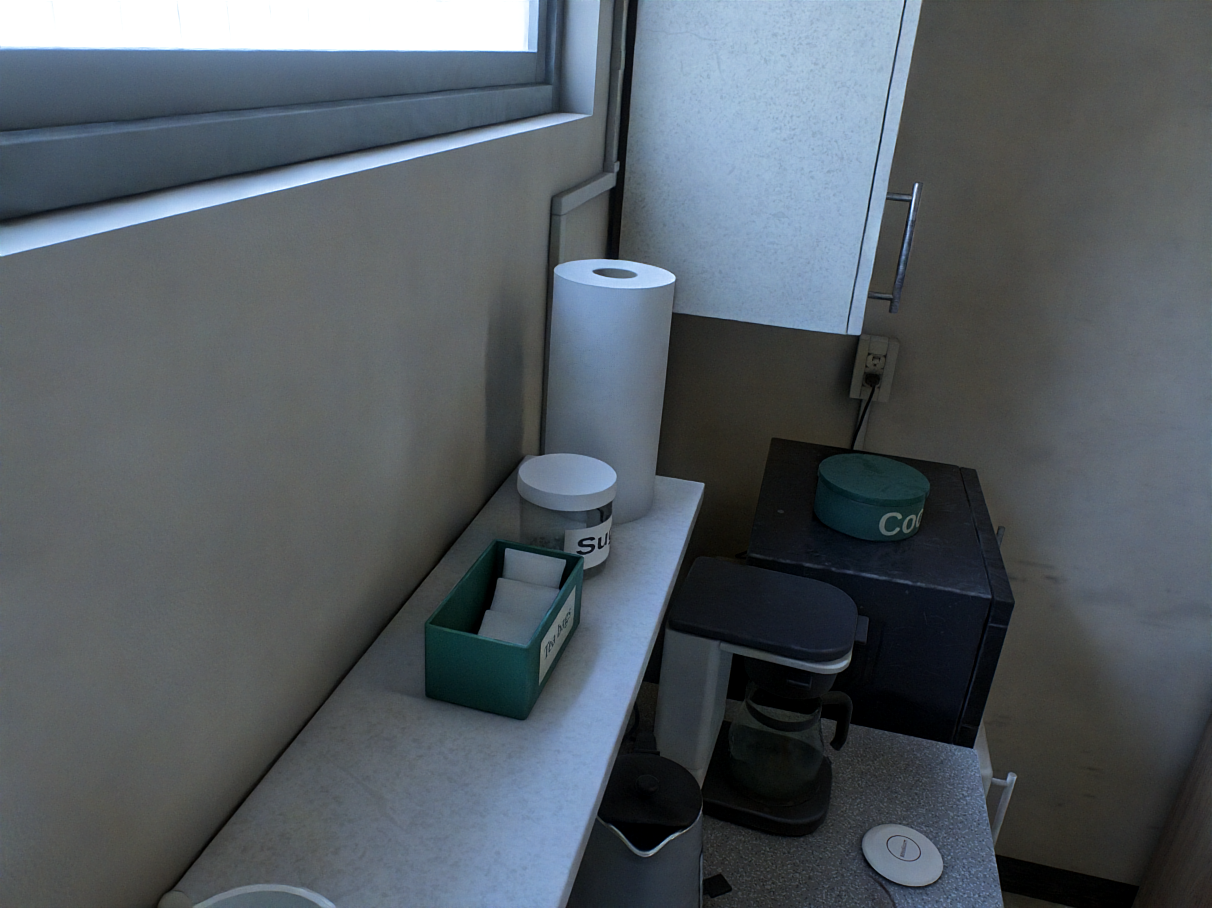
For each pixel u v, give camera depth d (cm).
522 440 103.6
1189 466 184.5
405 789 57.9
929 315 185.1
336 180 56.0
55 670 39.8
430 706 65.1
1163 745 208.3
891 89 112.5
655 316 84.1
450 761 60.4
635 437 88.1
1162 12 157.8
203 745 51.7
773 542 146.8
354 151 66.7
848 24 110.8
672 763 102.4
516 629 70.6
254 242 48.9
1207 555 190.2
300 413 56.2
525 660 62.4
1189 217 168.3
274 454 54.1
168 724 48.2
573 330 84.3
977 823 127.3
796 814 122.4
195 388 46.1
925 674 143.8
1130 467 187.2
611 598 79.2
